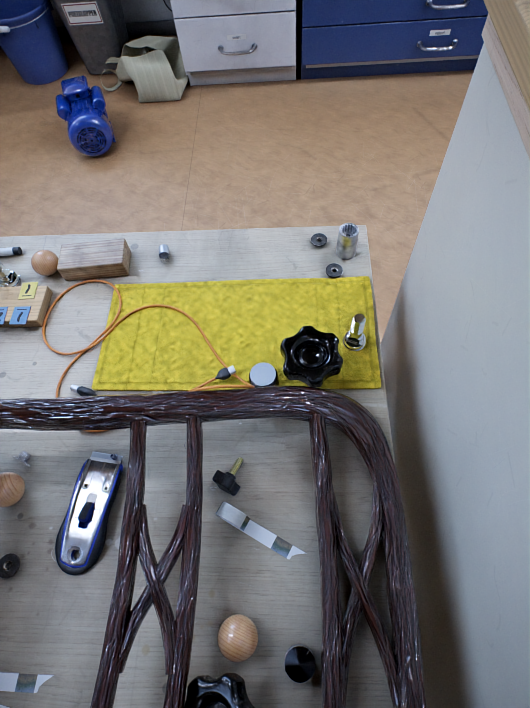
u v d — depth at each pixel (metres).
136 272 0.684
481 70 0.408
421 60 1.712
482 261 0.411
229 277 0.667
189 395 0.499
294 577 0.472
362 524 0.492
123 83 1.887
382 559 0.475
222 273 0.671
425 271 0.586
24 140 1.748
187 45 1.664
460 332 0.467
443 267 0.516
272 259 0.678
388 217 1.432
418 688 0.401
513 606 0.361
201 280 0.668
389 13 1.558
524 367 0.339
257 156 1.612
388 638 0.425
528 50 0.313
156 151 1.663
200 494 0.467
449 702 0.515
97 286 0.676
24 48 1.779
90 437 0.562
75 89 1.568
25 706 0.435
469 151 0.437
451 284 0.491
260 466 0.530
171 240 0.710
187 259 0.689
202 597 0.469
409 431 0.678
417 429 0.634
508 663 0.371
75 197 1.575
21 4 1.852
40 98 1.876
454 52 1.666
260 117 1.717
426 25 1.589
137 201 1.544
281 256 0.679
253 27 1.606
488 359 0.401
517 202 0.346
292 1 1.533
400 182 1.502
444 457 0.522
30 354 0.626
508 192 0.360
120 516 0.514
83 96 1.592
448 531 0.511
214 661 0.442
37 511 0.523
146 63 1.763
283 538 0.491
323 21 1.584
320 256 0.674
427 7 1.540
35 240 0.730
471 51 1.662
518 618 0.353
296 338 0.550
